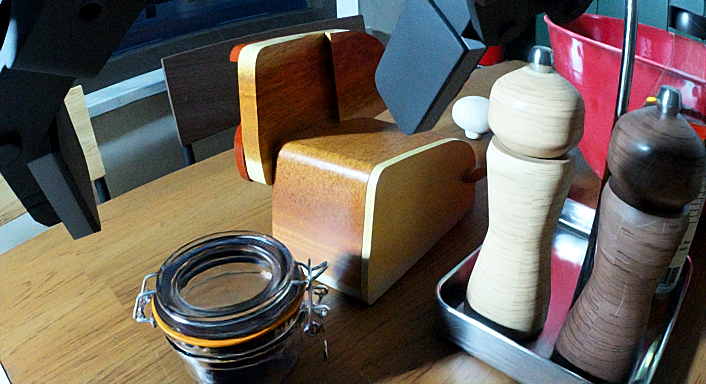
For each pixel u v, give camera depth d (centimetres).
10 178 7.2
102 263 36.7
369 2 110.7
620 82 21.6
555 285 31.6
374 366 27.4
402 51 11.7
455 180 35.8
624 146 17.6
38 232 78.8
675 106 16.1
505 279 25.9
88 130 71.9
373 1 111.4
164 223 41.2
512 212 23.7
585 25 46.0
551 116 20.0
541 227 23.8
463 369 26.8
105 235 40.2
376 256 29.8
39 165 6.9
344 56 33.6
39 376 26.6
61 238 40.2
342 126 34.4
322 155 29.3
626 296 20.6
